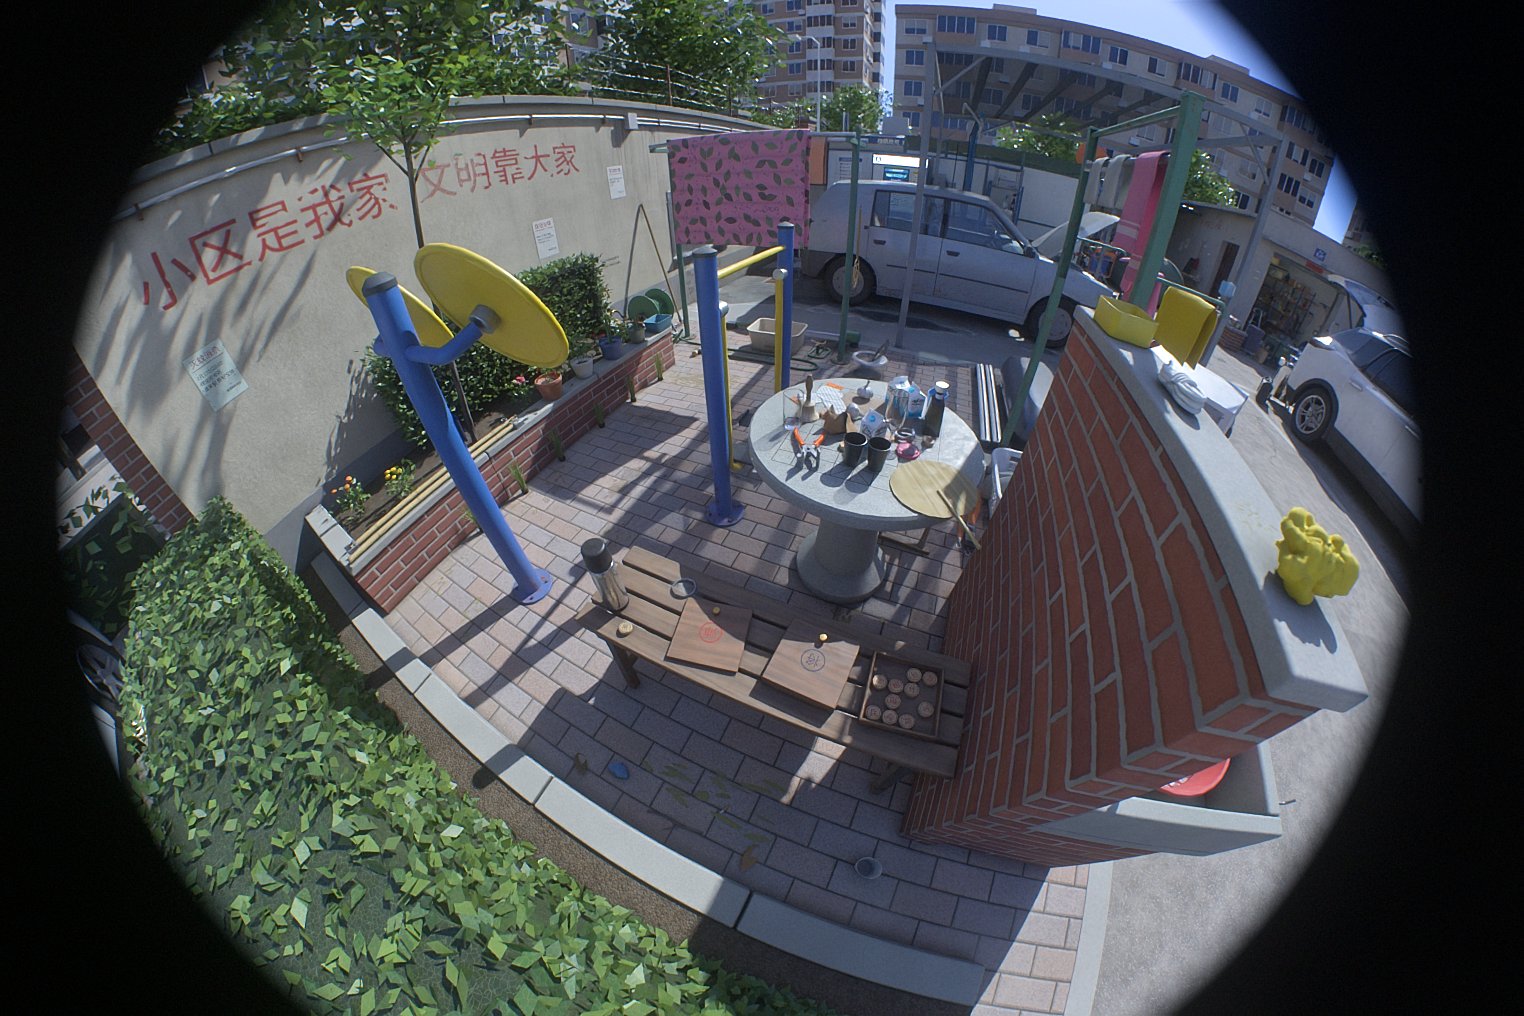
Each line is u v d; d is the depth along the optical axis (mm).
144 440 812
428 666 1427
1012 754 599
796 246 2673
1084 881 752
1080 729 435
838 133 2087
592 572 1053
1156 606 368
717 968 664
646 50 4131
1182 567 338
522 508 2157
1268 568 221
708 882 859
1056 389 927
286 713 550
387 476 1691
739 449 2139
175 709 454
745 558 1862
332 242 1409
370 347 1799
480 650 1504
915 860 923
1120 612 444
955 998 553
